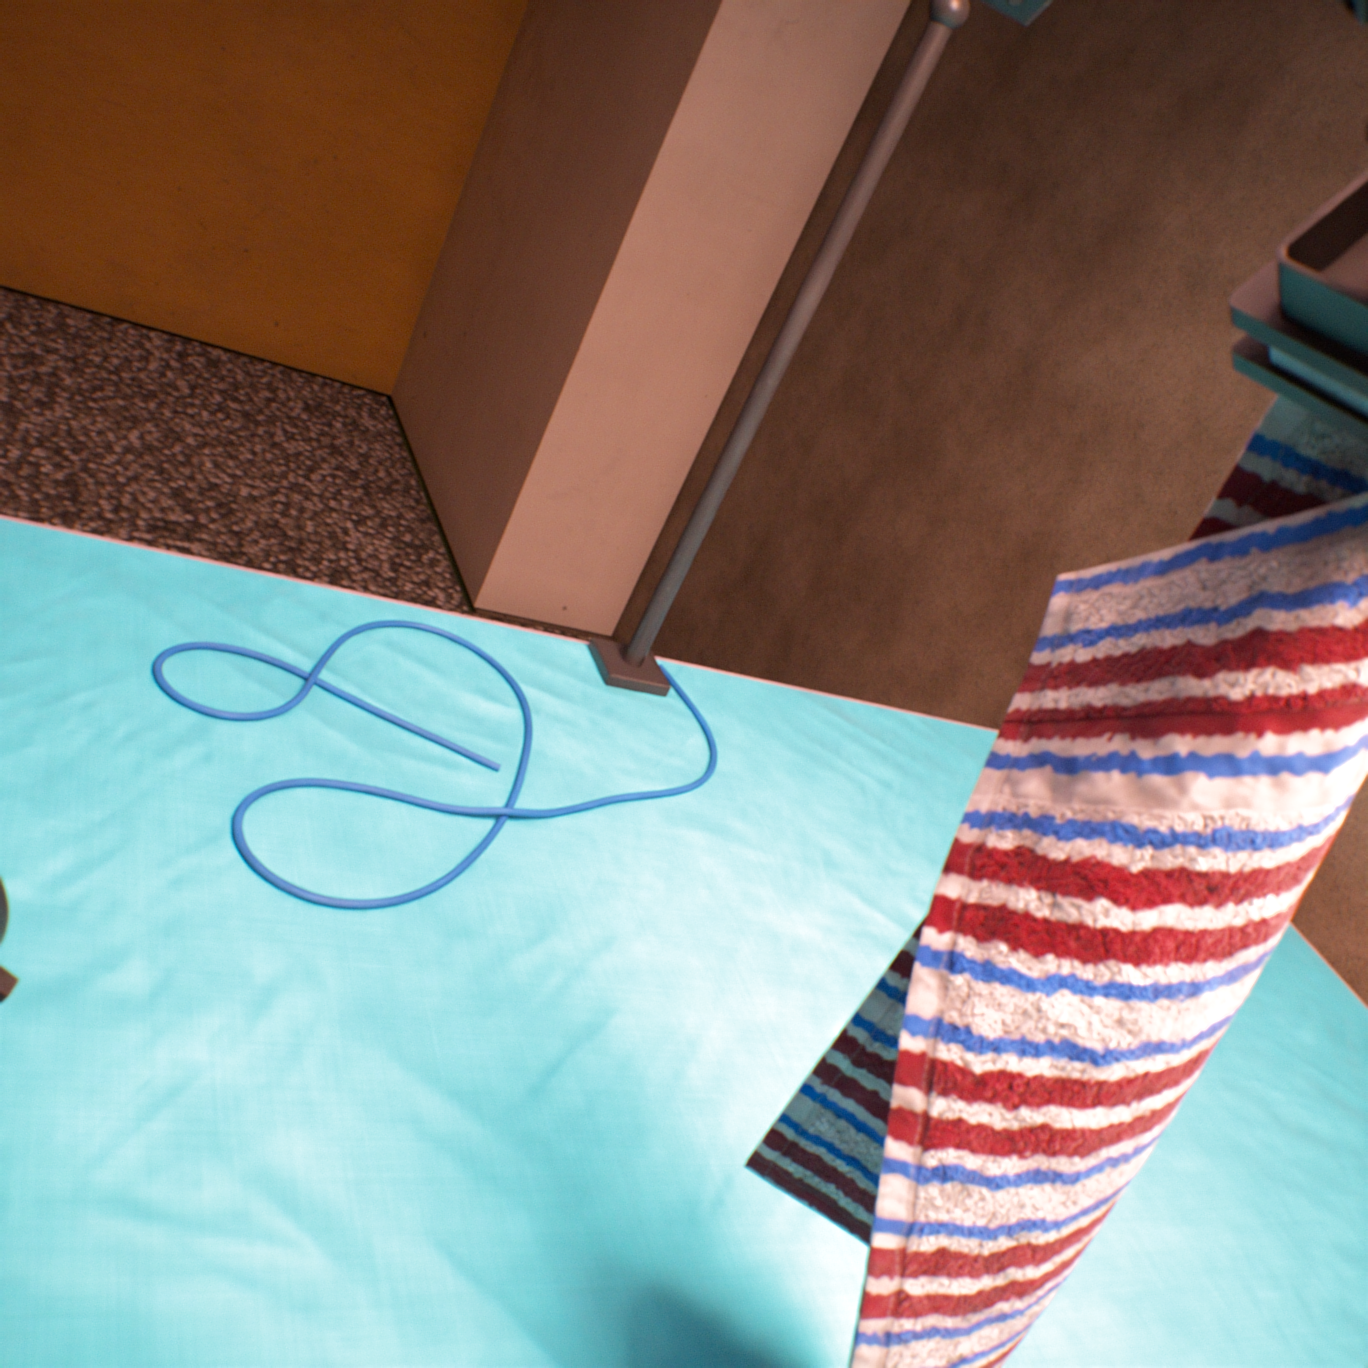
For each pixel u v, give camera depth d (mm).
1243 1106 978
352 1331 548
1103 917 387
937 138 2198
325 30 3045
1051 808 404
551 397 2604
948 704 1941
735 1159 720
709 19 2268
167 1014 643
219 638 928
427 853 826
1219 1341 757
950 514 2009
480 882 824
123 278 3224
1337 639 360
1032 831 405
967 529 1970
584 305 2536
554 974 782
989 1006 402
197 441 2907
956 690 1931
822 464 2331
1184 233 1701
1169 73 1766
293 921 730
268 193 3215
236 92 3063
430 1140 646
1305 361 323
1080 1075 398
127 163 3078
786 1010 846
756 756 1115
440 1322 568
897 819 1127
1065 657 432
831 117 2414
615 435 2655
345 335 3476
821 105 2395
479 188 3229
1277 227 1575
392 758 894
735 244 2499
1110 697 406
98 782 757
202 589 971
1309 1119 1002
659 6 2464
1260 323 328
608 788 976
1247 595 381
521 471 2679
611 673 1103
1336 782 369
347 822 819
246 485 2831
